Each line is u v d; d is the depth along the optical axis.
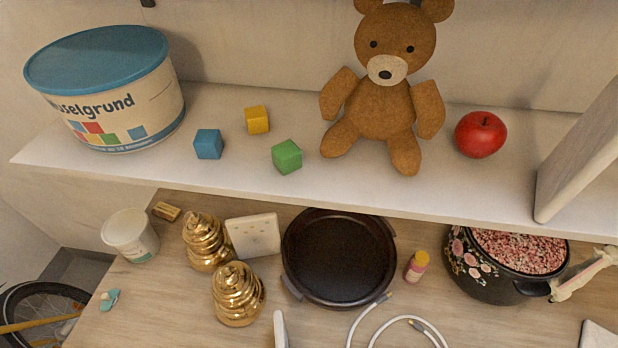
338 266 0.735
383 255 0.752
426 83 0.420
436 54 0.528
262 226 0.659
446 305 0.680
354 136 0.482
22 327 0.969
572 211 0.419
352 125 0.481
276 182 0.459
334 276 0.719
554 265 0.571
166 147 0.512
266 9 0.517
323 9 0.503
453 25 0.490
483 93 0.568
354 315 0.668
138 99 0.450
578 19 0.456
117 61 0.451
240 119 0.559
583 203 0.428
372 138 0.494
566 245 0.609
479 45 0.506
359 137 0.524
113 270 0.741
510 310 0.672
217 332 0.647
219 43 0.577
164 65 0.474
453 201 0.432
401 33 0.360
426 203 0.431
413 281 0.697
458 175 0.465
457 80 0.557
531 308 0.674
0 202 1.229
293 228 0.754
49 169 0.490
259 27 0.542
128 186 1.009
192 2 0.528
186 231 0.638
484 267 0.609
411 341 0.633
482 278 0.626
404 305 0.681
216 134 0.479
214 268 0.694
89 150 0.509
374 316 0.666
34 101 0.777
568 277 0.645
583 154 0.344
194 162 0.488
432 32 0.373
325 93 0.452
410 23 0.360
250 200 0.878
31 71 0.434
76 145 0.517
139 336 0.644
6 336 0.946
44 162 0.491
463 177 0.462
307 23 0.524
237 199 0.880
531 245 0.586
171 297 0.697
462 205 0.428
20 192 1.165
